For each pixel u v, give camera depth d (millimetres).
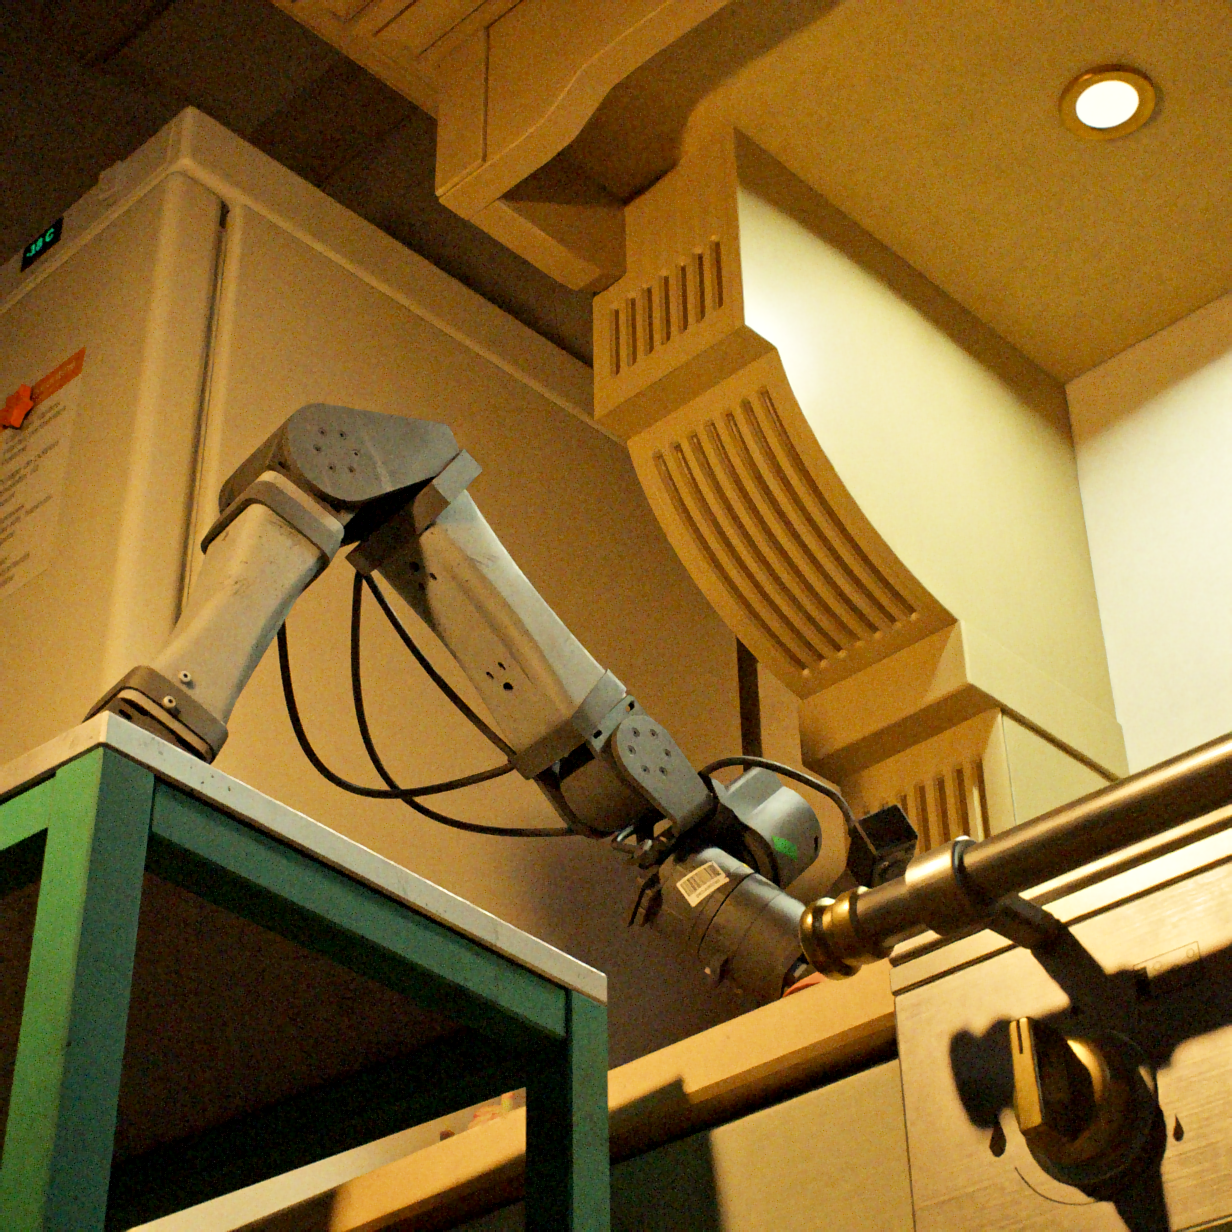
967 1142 900
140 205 1875
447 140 1757
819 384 1742
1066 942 905
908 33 1744
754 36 1744
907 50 1757
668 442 1777
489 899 1766
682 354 1738
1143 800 824
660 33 1648
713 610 2152
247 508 1305
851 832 1418
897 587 1735
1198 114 1812
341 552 1809
